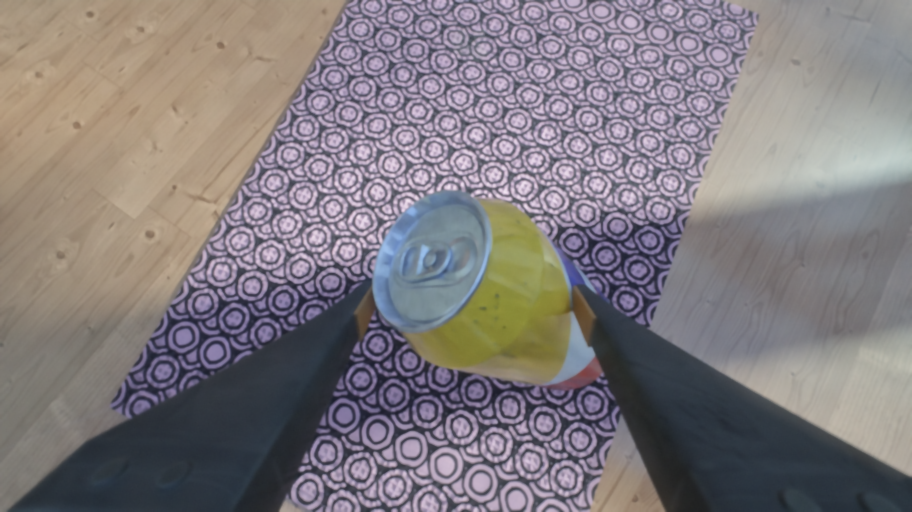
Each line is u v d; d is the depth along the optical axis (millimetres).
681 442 62
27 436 265
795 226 304
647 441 71
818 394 276
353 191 304
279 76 329
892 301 291
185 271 292
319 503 255
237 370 80
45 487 55
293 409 71
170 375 272
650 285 289
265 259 291
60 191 305
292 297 285
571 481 259
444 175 307
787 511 50
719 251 299
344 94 322
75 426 267
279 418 68
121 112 320
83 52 333
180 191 306
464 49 333
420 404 269
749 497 52
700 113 321
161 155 312
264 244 294
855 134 322
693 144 315
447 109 320
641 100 324
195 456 59
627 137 316
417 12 341
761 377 278
